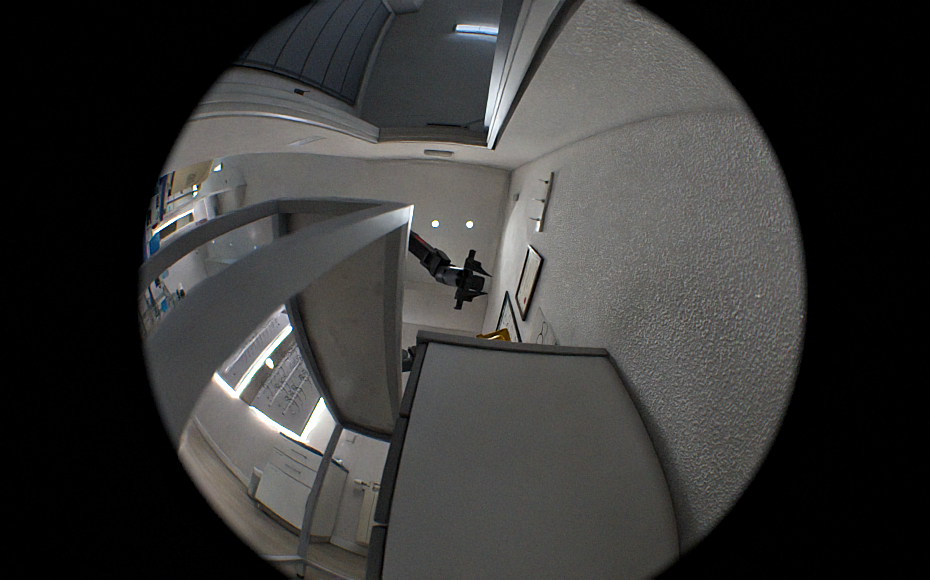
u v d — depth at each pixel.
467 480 0.191
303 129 0.546
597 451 0.225
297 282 0.092
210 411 0.637
